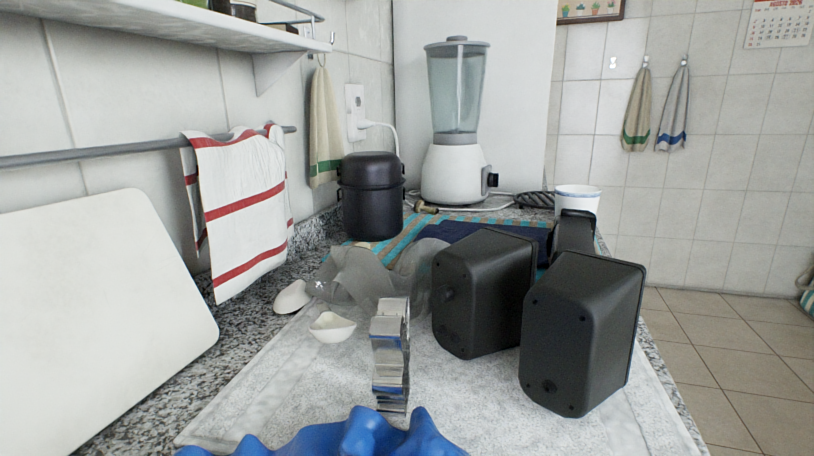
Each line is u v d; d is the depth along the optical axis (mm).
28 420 286
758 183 2235
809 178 2165
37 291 312
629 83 2265
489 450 295
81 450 309
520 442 301
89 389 323
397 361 312
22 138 324
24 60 322
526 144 1096
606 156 2407
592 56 2277
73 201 353
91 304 342
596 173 2450
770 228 2282
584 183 2486
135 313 371
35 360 299
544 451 293
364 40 941
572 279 307
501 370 382
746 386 1662
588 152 2428
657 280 2534
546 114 1060
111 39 386
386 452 282
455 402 342
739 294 2426
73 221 348
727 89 2150
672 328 2086
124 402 342
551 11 989
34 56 328
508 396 348
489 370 382
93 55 371
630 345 337
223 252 455
